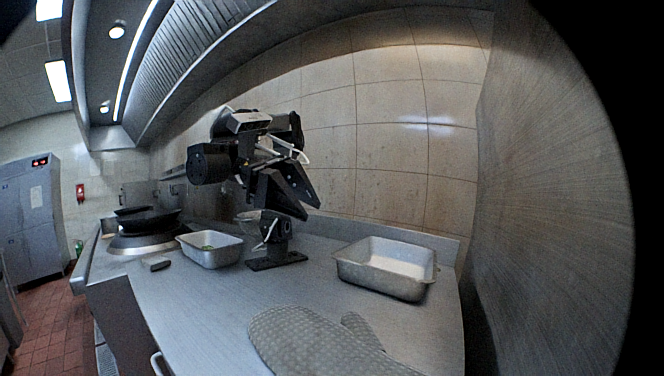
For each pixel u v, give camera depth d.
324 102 0.765
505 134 0.180
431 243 0.605
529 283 0.118
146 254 0.788
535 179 0.107
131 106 1.718
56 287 1.525
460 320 0.291
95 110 1.506
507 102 0.131
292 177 0.350
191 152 0.283
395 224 0.717
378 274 0.408
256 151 0.907
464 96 0.373
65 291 1.505
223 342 0.276
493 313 0.209
